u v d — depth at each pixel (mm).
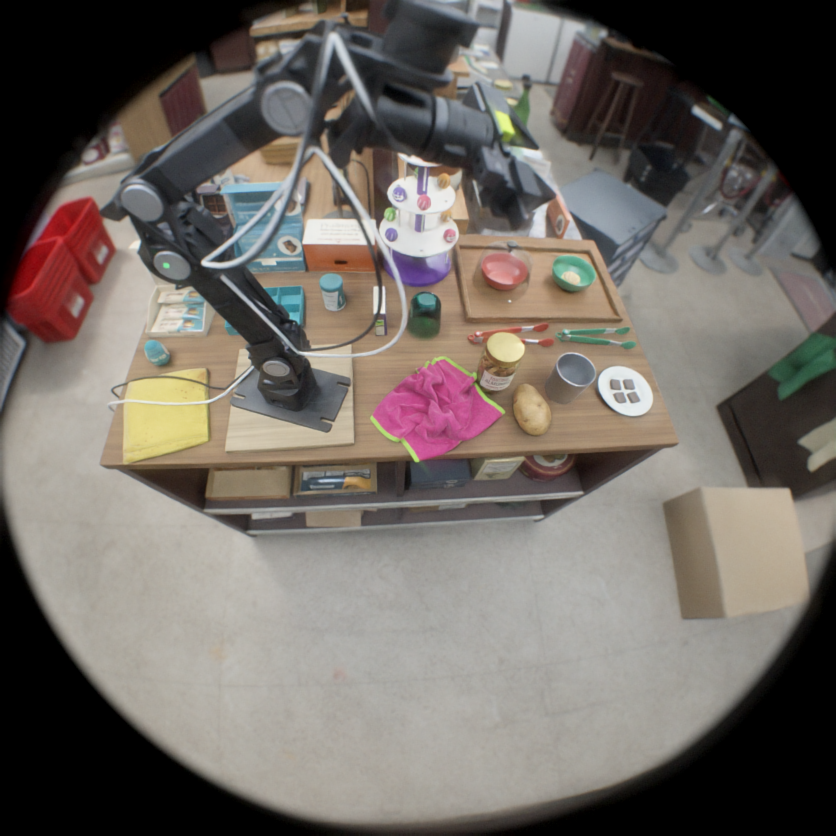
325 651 1292
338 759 1126
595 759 1155
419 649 1319
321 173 1232
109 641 1217
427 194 790
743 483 1717
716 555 1286
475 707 1236
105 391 1712
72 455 1546
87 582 1307
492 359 699
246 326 511
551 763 1151
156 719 1109
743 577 1249
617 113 2911
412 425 734
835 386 1227
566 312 916
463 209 1048
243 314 489
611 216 1672
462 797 1086
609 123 3065
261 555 1432
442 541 1509
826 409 1279
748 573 1256
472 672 1292
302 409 720
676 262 2447
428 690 1255
